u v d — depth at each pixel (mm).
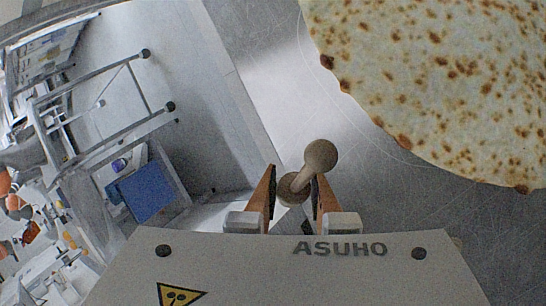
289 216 1366
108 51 2139
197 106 1792
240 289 85
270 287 86
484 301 65
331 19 221
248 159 1746
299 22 247
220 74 1572
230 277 90
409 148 232
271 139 328
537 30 123
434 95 203
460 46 173
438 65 191
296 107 291
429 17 177
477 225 228
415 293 77
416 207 262
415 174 249
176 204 2008
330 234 119
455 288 75
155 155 1873
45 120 3453
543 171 159
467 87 184
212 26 1451
